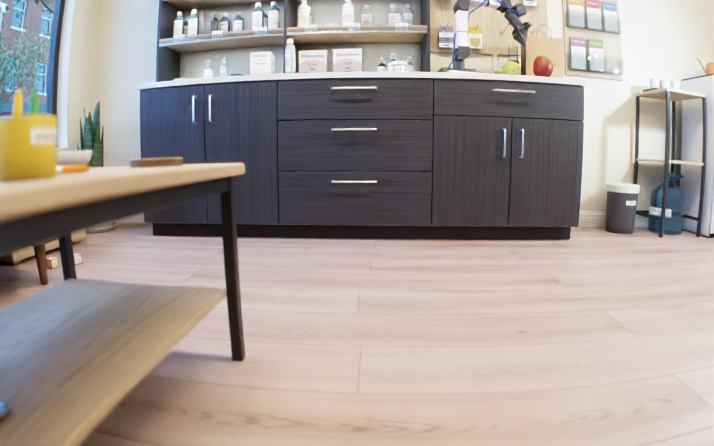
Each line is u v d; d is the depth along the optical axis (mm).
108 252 1746
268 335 963
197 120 1994
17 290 1148
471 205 1989
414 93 1921
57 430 322
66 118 2201
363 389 735
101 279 1344
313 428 616
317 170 2003
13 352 457
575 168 1931
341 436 597
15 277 1283
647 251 1746
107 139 2512
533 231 2061
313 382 757
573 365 784
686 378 661
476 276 1442
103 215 386
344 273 1491
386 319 1068
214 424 611
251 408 664
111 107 2477
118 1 2361
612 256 1677
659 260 1575
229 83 1959
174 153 2027
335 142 1977
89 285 784
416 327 1015
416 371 799
